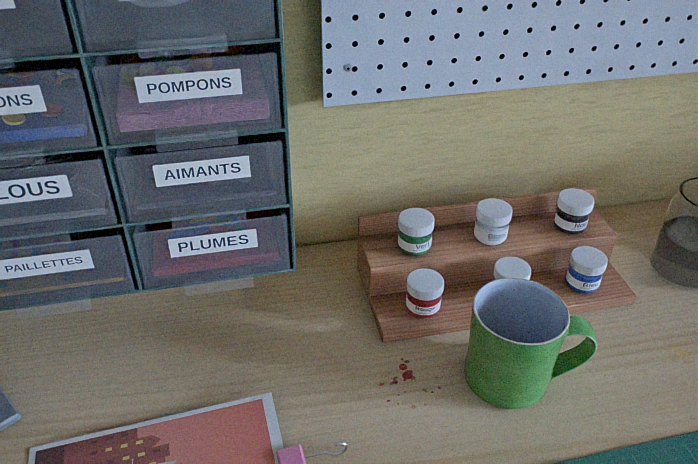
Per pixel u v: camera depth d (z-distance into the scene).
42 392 0.623
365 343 0.674
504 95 0.732
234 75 0.491
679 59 0.724
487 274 0.729
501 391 0.597
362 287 0.738
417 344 0.673
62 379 0.635
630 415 0.607
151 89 0.484
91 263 0.566
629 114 0.785
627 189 0.858
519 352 0.559
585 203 0.714
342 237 0.806
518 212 0.757
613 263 0.774
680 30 0.702
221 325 0.692
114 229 0.650
